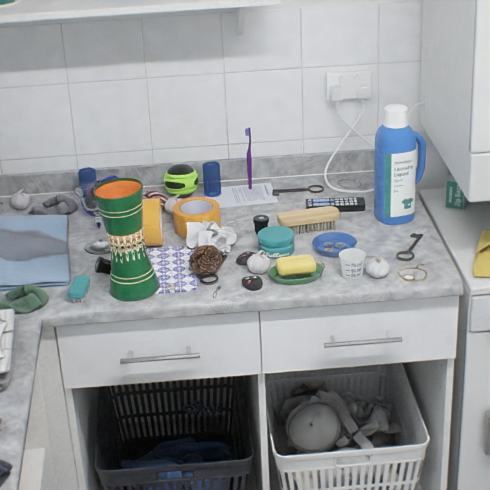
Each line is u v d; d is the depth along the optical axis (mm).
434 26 2723
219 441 3270
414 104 2989
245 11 2681
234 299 2466
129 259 2441
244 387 3010
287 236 2622
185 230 2726
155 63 2880
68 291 2465
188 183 2900
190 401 3357
